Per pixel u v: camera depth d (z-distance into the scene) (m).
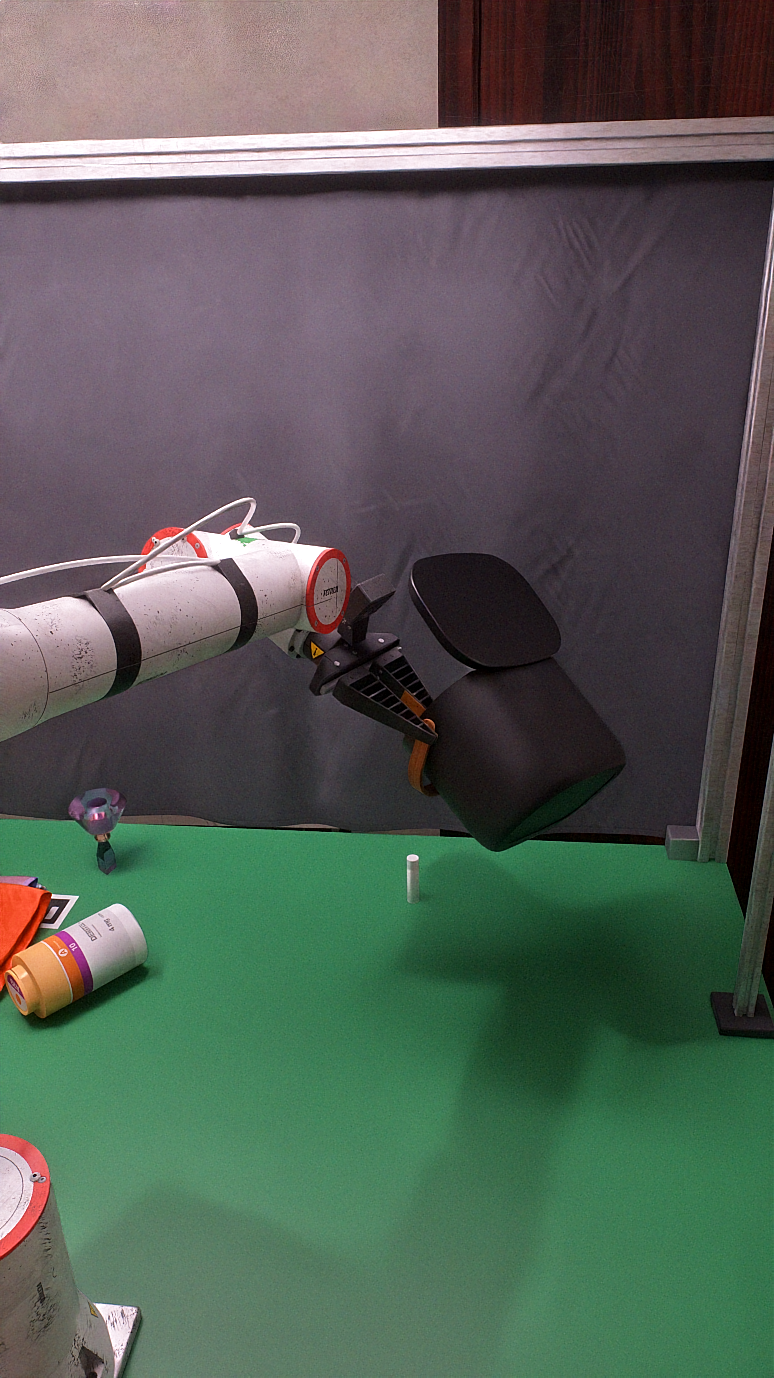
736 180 1.124
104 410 1.316
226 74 1.634
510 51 1.592
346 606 0.981
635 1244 0.912
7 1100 1.078
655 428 1.251
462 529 1.329
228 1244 0.921
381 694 1.025
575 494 1.298
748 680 1.313
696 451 1.254
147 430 1.318
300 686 1.454
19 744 1.531
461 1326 0.849
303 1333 0.847
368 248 1.195
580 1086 1.076
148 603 0.742
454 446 1.287
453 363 1.244
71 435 1.336
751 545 1.248
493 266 1.189
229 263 1.218
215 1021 1.176
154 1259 0.910
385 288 1.214
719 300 1.177
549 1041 1.135
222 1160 1.003
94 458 1.347
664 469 1.271
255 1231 0.932
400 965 1.255
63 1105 1.070
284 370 1.271
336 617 0.966
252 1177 0.985
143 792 1.566
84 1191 0.975
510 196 1.155
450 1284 0.882
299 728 1.481
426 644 1.406
